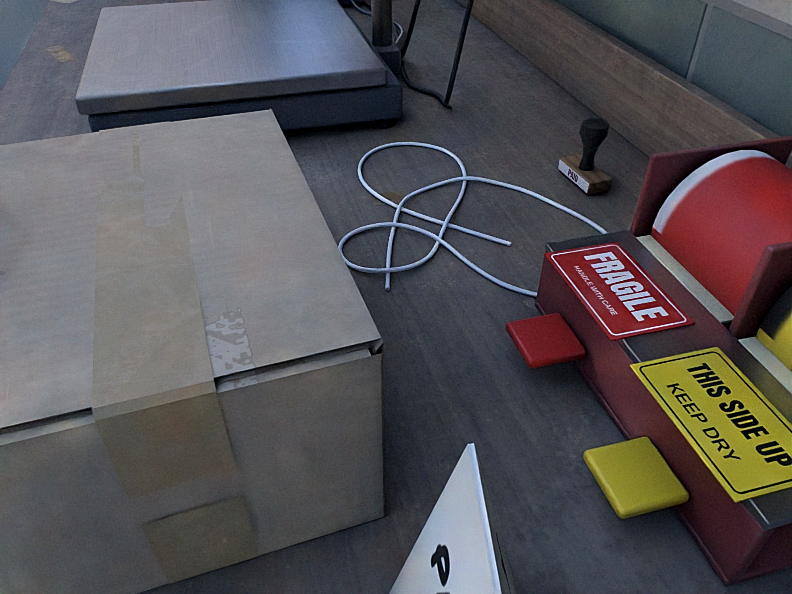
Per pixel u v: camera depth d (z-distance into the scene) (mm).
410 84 868
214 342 285
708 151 456
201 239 347
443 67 944
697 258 436
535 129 781
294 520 343
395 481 392
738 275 404
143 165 411
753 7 614
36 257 335
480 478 248
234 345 284
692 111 642
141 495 288
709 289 430
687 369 374
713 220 428
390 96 750
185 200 378
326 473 327
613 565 351
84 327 293
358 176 688
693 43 699
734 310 410
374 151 729
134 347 282
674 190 460
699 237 435
